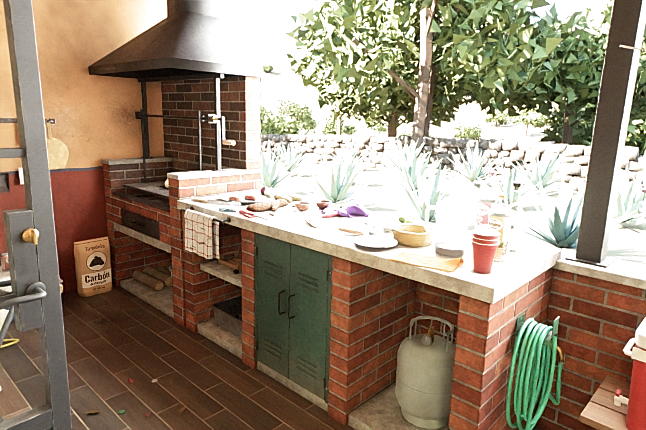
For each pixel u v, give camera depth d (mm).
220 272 2907
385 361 2409
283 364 2508
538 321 2083
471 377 1729
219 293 3225
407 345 2168
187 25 3190
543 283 2056
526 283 1882
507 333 1812
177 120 3945
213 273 2963
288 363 2478
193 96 3724
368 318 2233
